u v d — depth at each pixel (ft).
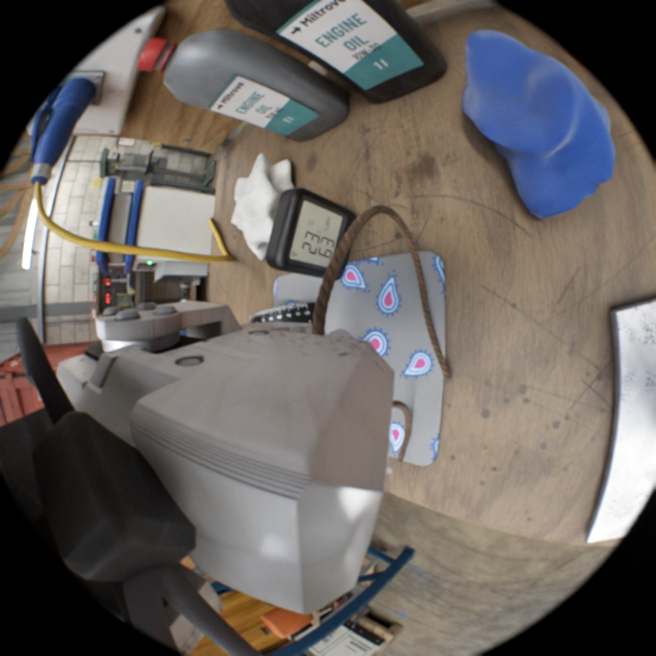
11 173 3.042
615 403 0.291
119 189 7.423
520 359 0.481
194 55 0.367
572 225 0.364
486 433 0.536
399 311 0.698
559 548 1.667
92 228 6.897
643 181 0.183
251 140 1.292
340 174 0.823
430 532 3.352
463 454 0.577
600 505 0.246
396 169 0.669
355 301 0.804
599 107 0.176
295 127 0.813
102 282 7.264
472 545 2.764
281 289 1.076
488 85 0.313
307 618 2.519
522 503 0.438
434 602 3.011
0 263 3.791
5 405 2.436
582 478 0.330
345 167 0.804
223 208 1.549
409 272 0.668
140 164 7.836
